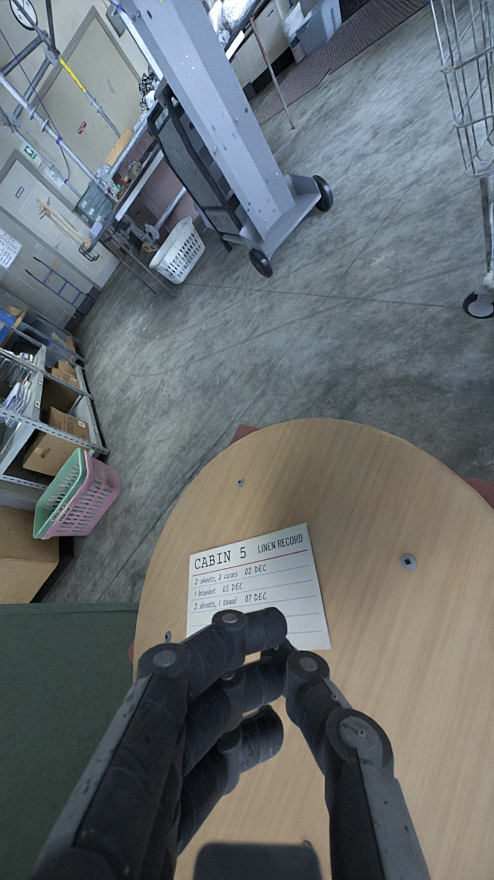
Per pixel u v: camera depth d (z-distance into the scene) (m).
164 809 0.074
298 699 0.111
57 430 1.838
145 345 2.657
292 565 0.197
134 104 5.262
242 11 2.104
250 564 0.219
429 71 1.570
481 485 0.167
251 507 0.243
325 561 0.186
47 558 1.617
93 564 1.570
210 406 1.514
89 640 0.390
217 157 1.382
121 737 0.066
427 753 0.124
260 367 1.383
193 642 0.102
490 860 0.105
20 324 3.379
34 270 5.564
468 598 0.137
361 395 0.958
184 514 0.294
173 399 1.821
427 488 0.167
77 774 0.276
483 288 0.727
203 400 1.585
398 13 2.183
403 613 0.150
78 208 2.464
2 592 1.528
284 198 1.603
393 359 0.941
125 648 0.413
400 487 0.176
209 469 0.300
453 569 0.145
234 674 0.118
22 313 3.644
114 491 1.697
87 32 4.626
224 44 2.083
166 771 0.067
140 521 1.463
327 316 1.236
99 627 0.415
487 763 0.114
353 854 0.065
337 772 0.085
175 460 1.502
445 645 0.135
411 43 1.853
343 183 1.638
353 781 0.078
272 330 1.454
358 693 0.147
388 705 0.138
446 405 0.777
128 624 0.450
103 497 1.667
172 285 2.945
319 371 1.126
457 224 1.013
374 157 1.548
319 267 1.431
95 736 0.309
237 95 1.276
